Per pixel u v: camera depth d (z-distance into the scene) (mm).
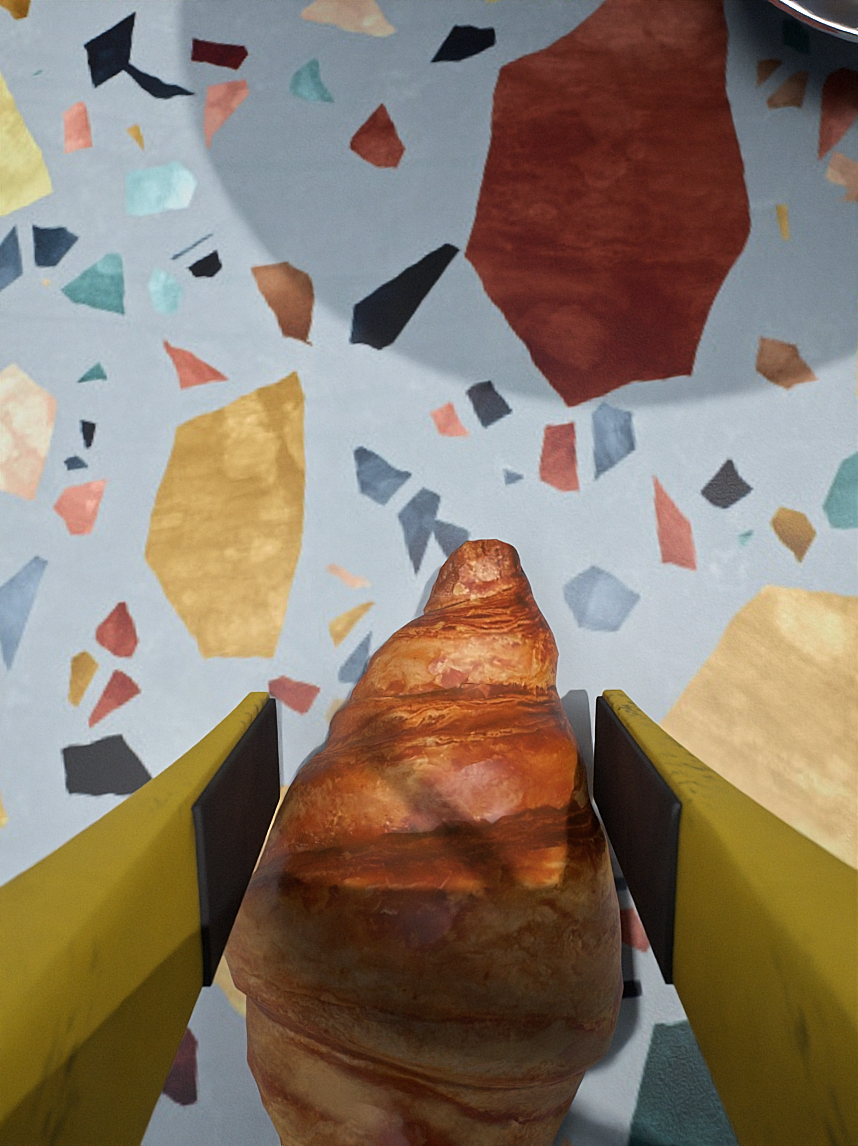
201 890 96
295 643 162
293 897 119
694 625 157
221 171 179
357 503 165
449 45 180
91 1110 66
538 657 134
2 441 173
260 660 162
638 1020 147
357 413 168
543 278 170
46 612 166
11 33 188
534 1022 113
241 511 167
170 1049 85
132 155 181
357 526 165
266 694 137
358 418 168
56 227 180
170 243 177
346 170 177
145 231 178
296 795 133
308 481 167
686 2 178
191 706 161
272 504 167
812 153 171
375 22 182
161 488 169
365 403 169
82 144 183
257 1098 149
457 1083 115
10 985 59
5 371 175
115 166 181
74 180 181
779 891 72
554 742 129
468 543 140
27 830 159
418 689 133
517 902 113
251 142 180
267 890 123
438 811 121
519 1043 112
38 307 177
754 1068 72
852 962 61
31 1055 56
